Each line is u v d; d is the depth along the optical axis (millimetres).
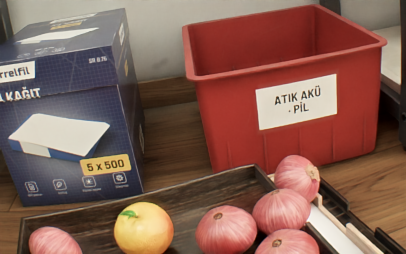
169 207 485
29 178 590
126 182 612
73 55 563
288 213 379
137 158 639
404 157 593
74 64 565
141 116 847
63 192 602
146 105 969
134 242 370
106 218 471
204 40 906
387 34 927
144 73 967
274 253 322
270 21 911
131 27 944
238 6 960
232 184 518
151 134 837
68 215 455
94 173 603
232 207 400
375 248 358
